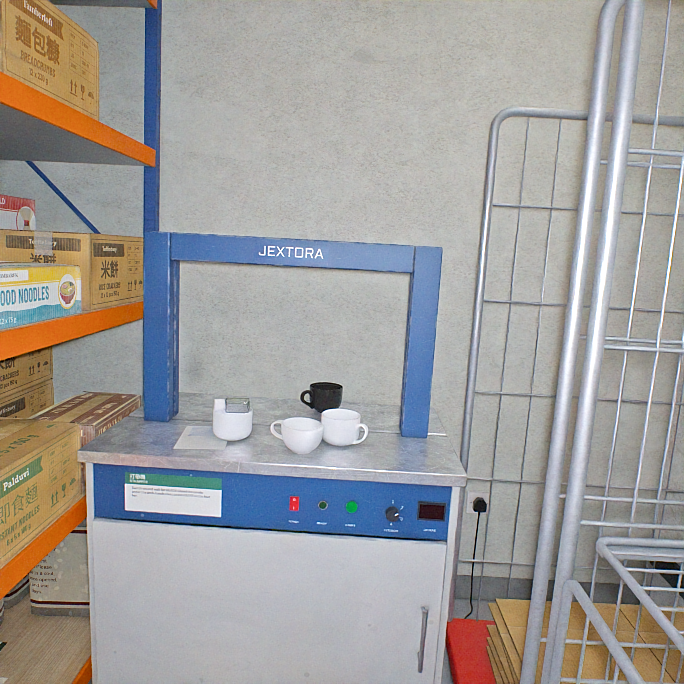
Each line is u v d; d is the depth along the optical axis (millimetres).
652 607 609
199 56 1789
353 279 1888
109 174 1855
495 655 1417
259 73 1793
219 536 1318
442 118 1800
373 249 1442
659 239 1841
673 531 1866
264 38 1776
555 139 1801
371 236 1865
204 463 1286
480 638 1561
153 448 1332
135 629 1363
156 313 1483
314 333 1921
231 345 1935
